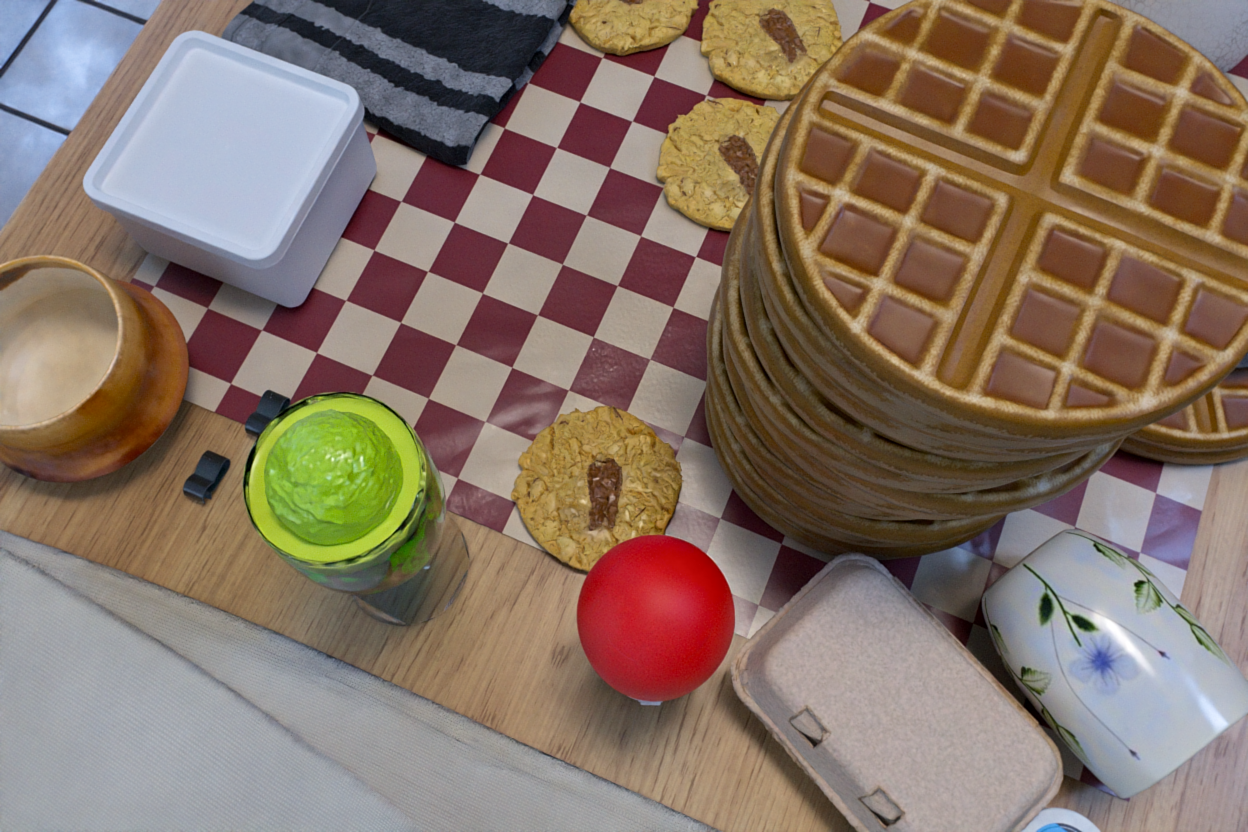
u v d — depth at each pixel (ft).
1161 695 1.630
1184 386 1.188
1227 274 1.246
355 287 2.169
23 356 2.073
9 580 1.912
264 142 2.026
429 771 1.850
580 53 2.356
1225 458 2.011
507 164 2.264
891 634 1.715
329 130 2.038
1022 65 1.331
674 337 2.135
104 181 1.999
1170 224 1.254
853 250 1.252
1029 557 1.772
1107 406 1.184
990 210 1.266
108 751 1.855
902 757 1.658
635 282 2.175
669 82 2.332
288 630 1.949
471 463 2.048
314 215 2.038
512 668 1.927
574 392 2.096
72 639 1.909
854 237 1.258
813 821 1.844
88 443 1.897
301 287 2.100
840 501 1.717
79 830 1.814
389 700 1.903
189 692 1.879
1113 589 1.698
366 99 2.252
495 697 1.910
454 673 1.924
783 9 2.346
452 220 2.220
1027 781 1.644
